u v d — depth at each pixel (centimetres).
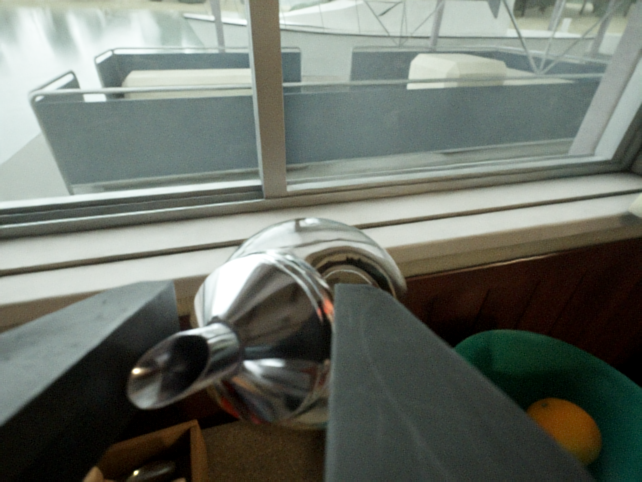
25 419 5.6
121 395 8.0
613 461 38.1
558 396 43.8
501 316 50.8
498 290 46.8
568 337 60.8
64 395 6.3
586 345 64.9
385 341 7.2
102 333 7.6
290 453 40.7
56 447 6.2
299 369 10.0
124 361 8.1
